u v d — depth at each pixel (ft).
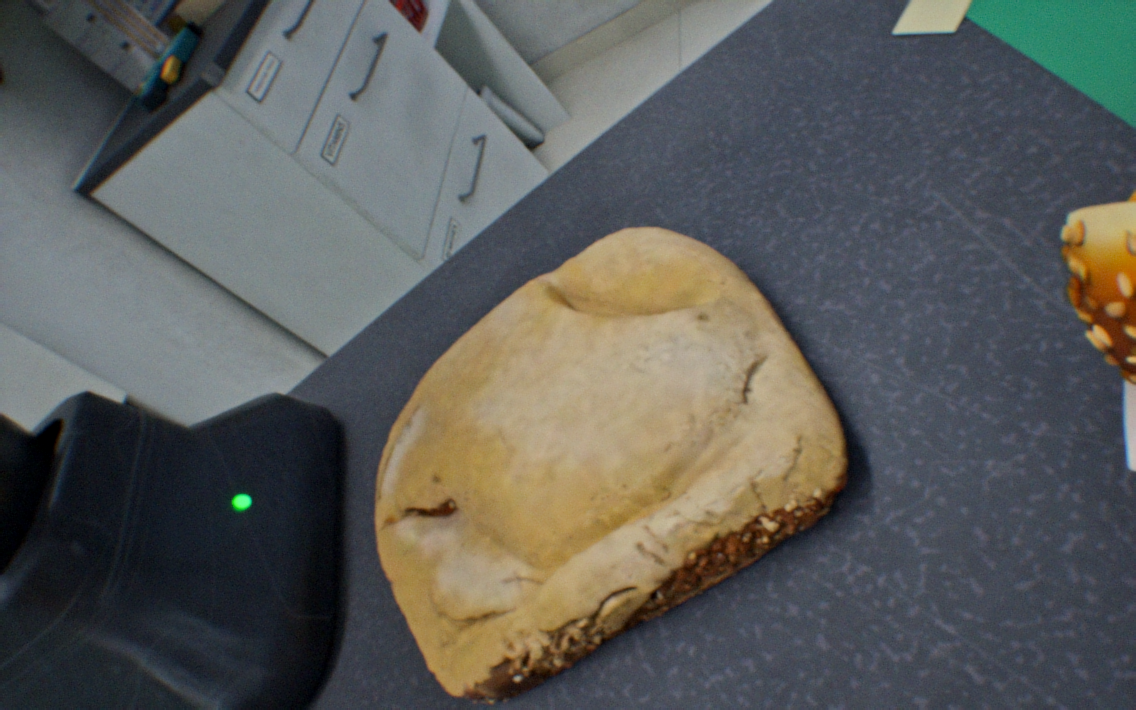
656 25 7.534
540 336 0.479
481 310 0.652
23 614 0.468
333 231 4.817
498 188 5.957
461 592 0.438
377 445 0.639
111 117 4.942
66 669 0.511
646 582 0.381
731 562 0.388
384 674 0.503
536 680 0.424
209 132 4.201
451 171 5.502
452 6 6.568
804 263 0.478
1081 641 0.295
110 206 4.702
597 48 7.847
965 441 0.365
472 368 0.505
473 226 5.540
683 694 0.381
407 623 0.515
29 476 0.504
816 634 0.359
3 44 4.393
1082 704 0.283
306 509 0.588
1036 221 0.400
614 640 0.419
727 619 0.389
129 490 0.532
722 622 0.389
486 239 0.706
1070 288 0.252
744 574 0.396
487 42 6.849
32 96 4.493
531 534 0.411
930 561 0.346
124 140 4.357
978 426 0.365
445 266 0.723
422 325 0.693
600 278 0.492
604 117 7.179
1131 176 0.380
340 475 0.648
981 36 0.489
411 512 0.495
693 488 0.378
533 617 0.406
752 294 0.435
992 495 0.345
